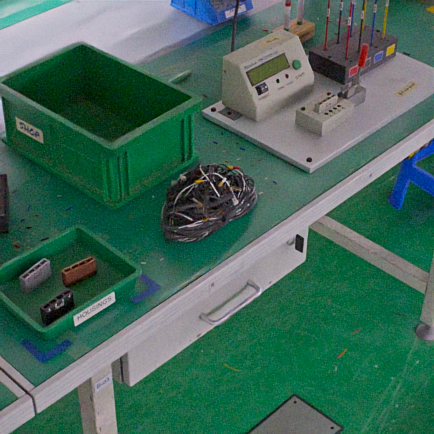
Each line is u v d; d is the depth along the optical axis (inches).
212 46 73.41
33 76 61.34
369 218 107.64
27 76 60.92
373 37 70.83
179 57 71.89
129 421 83.58
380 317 94.76
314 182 59.22
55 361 46.73
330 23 77.09
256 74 63.22
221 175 54.69
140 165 56.80
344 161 61.13
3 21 76.63
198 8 76.54
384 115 64.87
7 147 61.79
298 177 59.61
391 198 109.81
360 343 91.82
